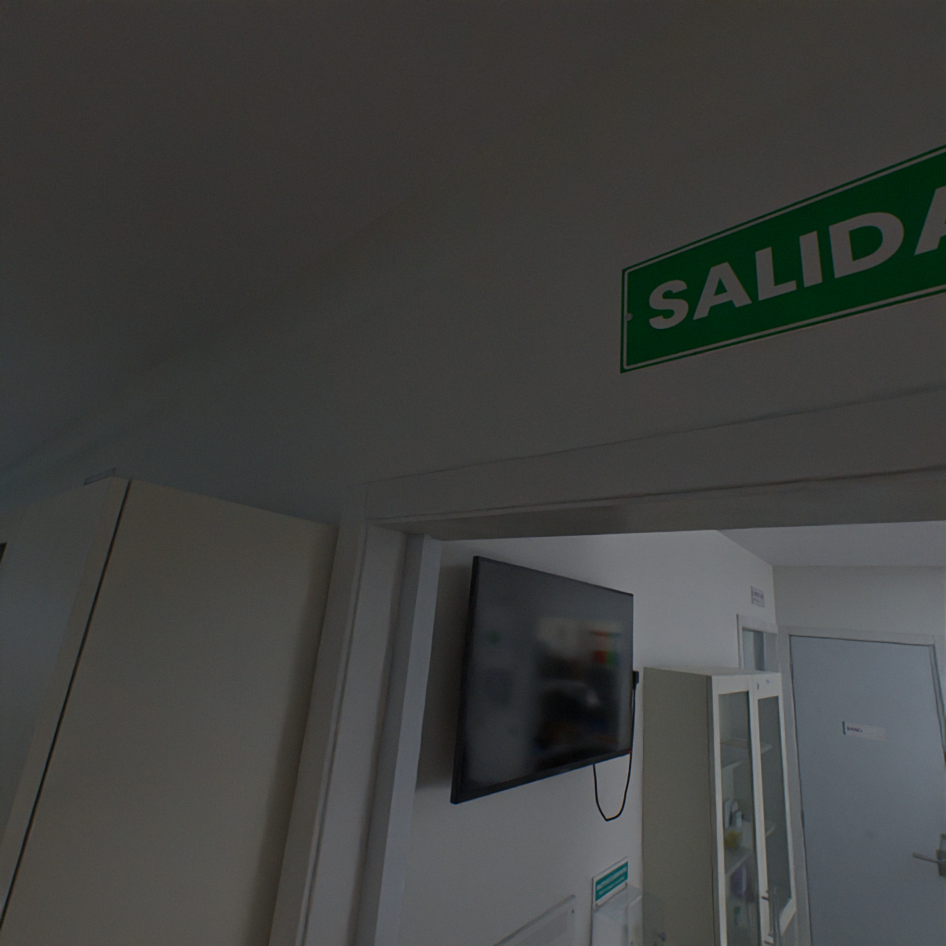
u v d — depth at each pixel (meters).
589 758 1.236
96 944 0.473
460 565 1.085
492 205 0.673
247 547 0.621
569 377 0.538
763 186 0.456
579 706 1.227
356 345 0.837
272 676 0.627
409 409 0.699
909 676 2.882
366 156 0.649
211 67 0.559
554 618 1.186
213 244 0.837
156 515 0.549
